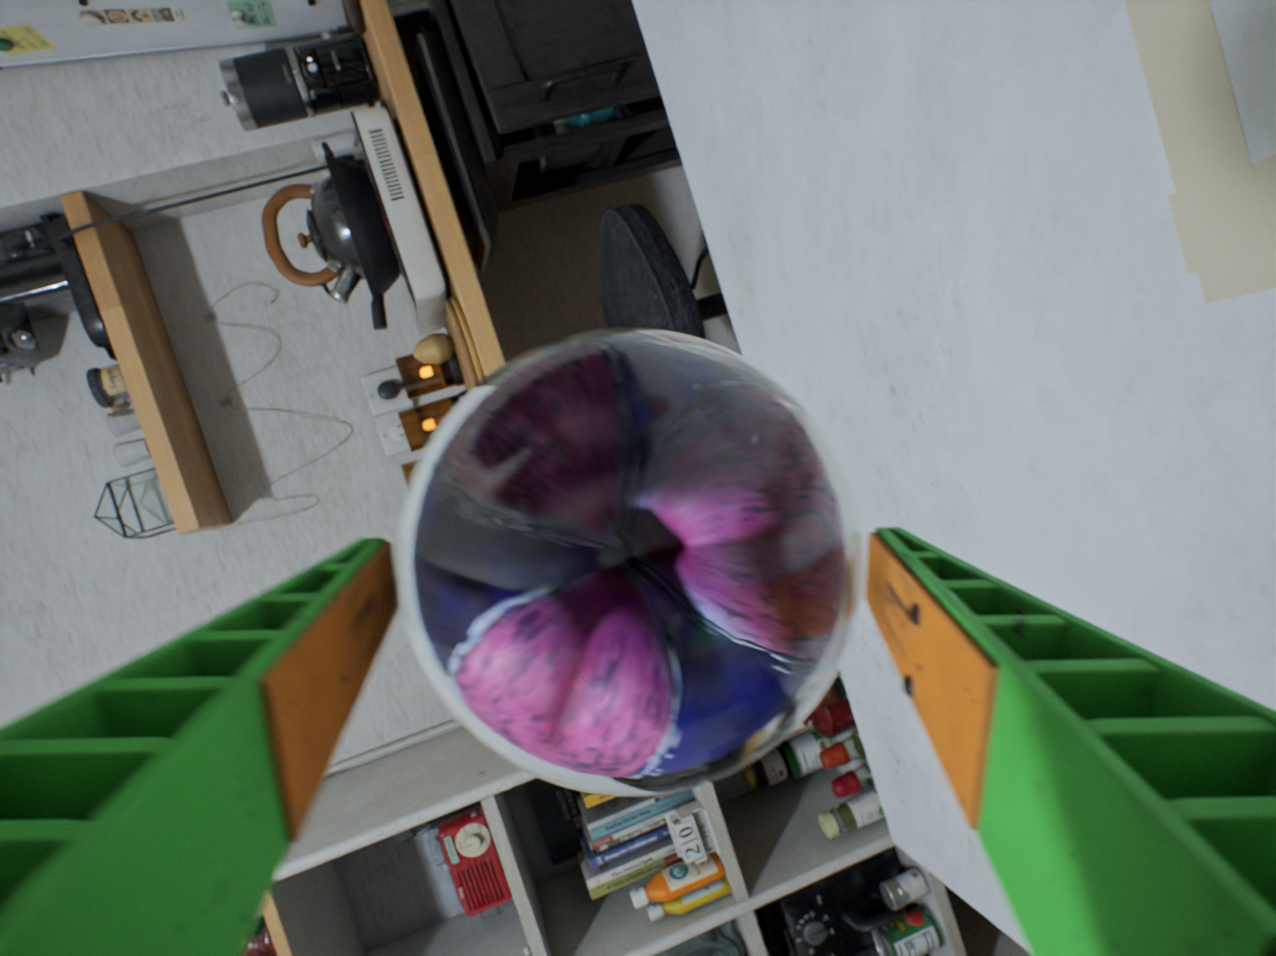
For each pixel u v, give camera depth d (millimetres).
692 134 751
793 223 627
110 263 1484
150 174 1488
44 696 1651
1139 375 372
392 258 1414
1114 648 93
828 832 1577
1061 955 78
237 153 1514
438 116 1345
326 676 107
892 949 1582
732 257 753
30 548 1650
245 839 87
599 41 1298
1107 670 87
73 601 1663
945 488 546
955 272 469
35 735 82
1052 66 364
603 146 1523
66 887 60
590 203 1883
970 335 474
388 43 1217
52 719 83
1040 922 82
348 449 1772
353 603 118
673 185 1923
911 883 1588
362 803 1517
